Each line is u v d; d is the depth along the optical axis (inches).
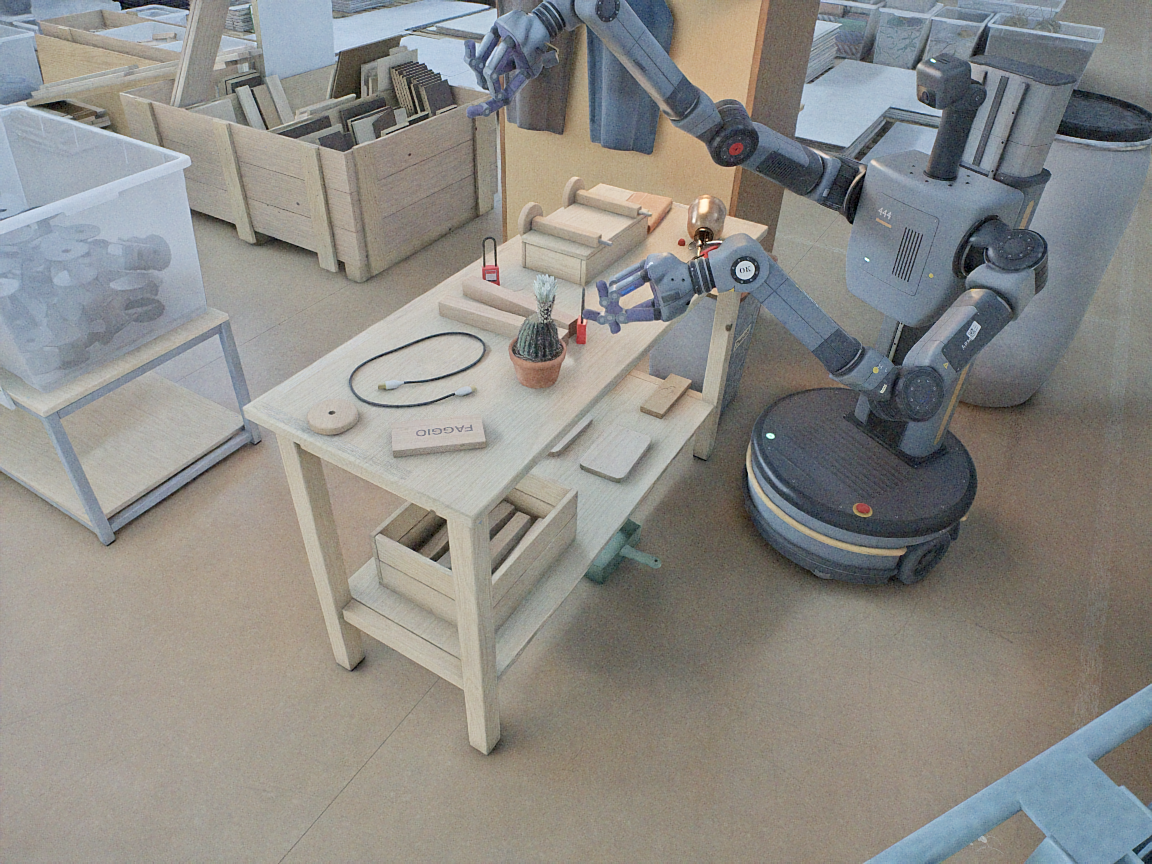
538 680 72.43
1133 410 108.64
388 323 63.24
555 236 69.90
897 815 63.50
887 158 66.90
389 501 90.09
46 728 66.92
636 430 87.72
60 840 59.75
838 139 159.18
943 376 57.37
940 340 57.52
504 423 53.64
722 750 67.57
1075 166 86.72
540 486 72.45
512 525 73.04
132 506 85.00
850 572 78.93
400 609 67.50
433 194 136.44
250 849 59.87
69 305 74.79
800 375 112.68
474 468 49.97
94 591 78.61
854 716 70.46
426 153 131.21
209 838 60.38
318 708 69.45
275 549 83.84
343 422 52.12
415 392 56.09
